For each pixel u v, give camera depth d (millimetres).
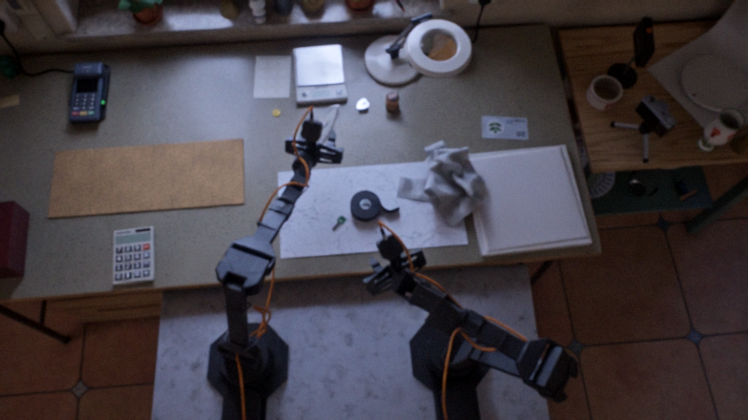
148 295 2139
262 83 1919
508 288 1750
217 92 1906
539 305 2432
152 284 1673
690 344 2382
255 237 1400
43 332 2178
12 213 1651
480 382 1651
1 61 1875
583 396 2303
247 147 1835
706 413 2286
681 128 1915
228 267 1320
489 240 1715
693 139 1901
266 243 1384
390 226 1744
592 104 1931
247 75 1931
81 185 1777
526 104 1905
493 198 1763
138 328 2376
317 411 1617
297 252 1711
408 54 1549
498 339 1315
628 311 2428
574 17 2032
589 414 2280
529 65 1960
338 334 1694
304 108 1889
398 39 1756
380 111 1888
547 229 1729
